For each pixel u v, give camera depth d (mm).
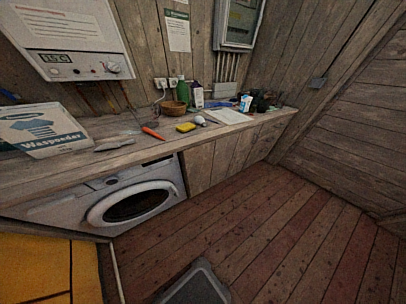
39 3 388
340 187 1217
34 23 404
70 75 524
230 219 1059
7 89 574
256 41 1090
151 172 650
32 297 433
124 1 587
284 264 837
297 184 1392
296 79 1008
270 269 814
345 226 1049
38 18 402
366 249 923
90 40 488
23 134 396
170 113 809
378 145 899
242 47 970
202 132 679
